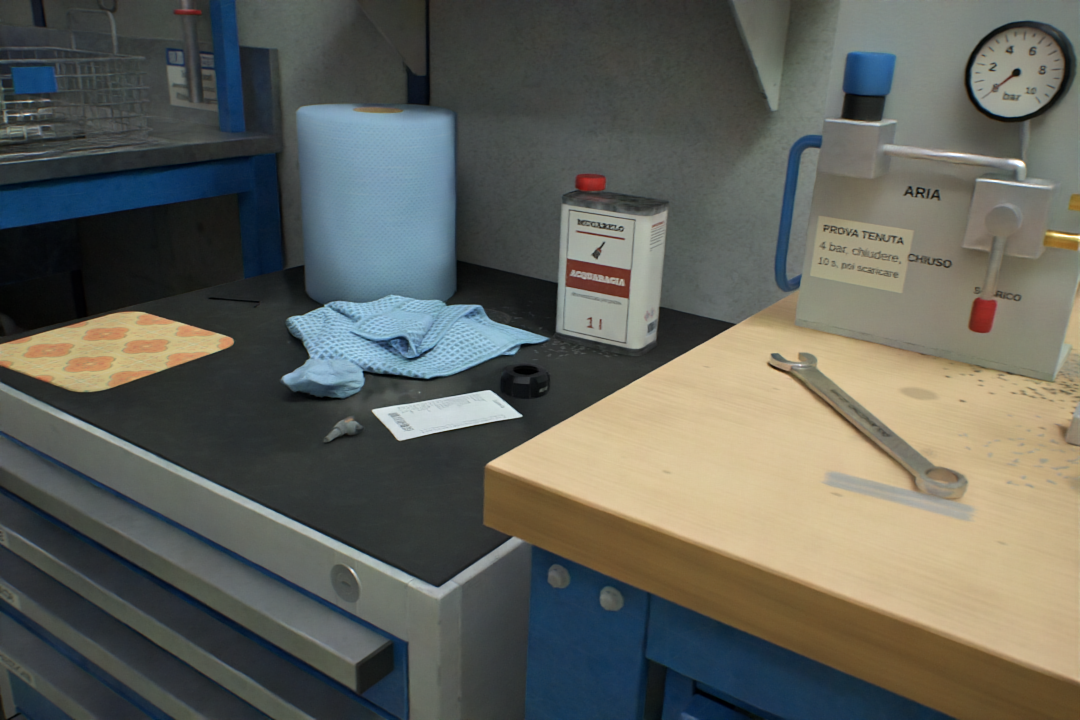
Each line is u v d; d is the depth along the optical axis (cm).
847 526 48.8
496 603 70.4
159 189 146.7
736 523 48.6
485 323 116.7
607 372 104.0
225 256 181.8
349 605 70.1
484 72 135.3
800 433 59.4
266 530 73.7
